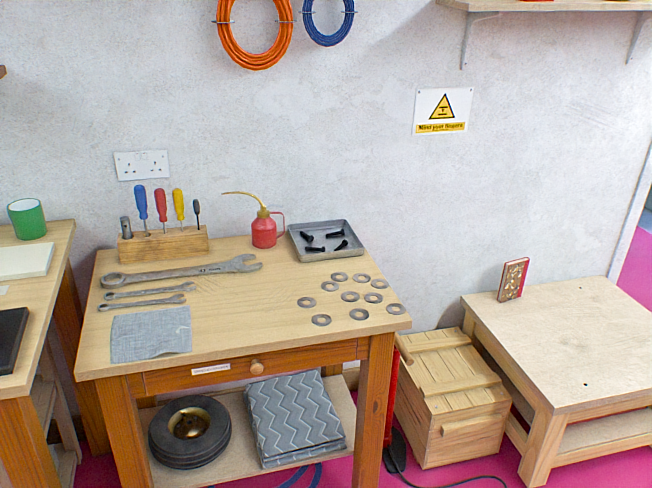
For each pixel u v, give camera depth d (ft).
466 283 6.971
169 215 5.437
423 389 5.977
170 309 4.494
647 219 12.135
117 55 4.605
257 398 5.947
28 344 3.586
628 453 6.529
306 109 5.277
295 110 5.252
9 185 4.888
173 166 5.203
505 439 6.668
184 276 4.938
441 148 5.893
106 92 4.724
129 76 4.710
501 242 6.787
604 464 6.382
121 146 4.982
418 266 6.620
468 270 6.870
